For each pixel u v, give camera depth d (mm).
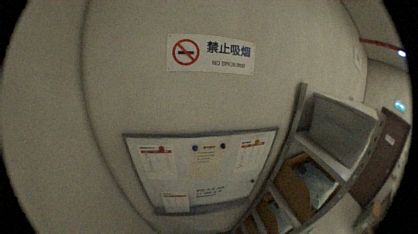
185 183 525
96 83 312
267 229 562
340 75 520
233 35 346
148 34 300
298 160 651
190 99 399
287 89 455
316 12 329
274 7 317
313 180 459
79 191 199
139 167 449
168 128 421
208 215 747
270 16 332
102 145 394
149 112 388
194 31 324
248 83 414
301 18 342
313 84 480
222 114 439
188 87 384
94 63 286
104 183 372
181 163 473
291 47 389
